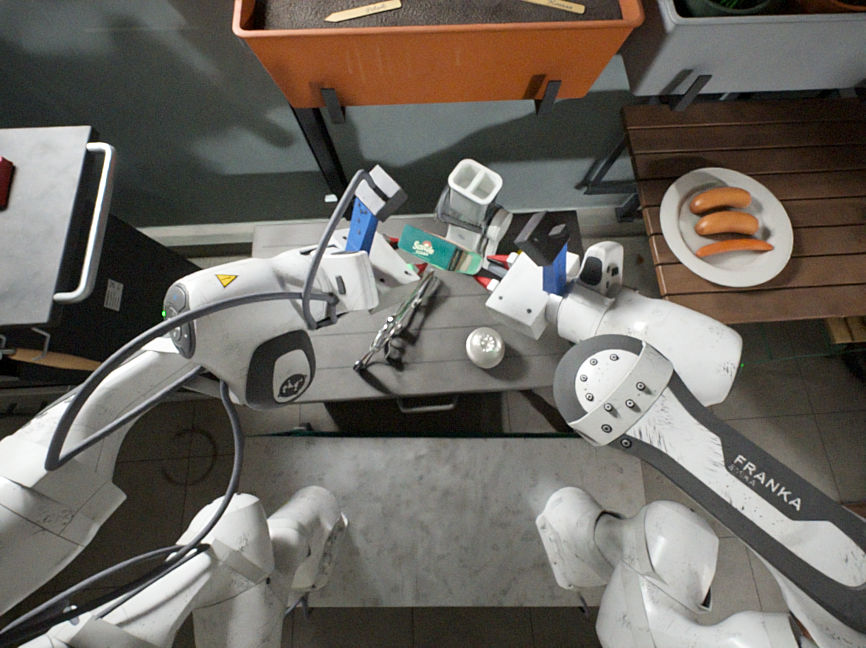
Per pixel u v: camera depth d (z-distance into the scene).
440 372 0.808
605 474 0.888
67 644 0.364
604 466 0.892
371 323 0.834
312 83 0.580
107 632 0.379
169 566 0.313
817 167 0.766
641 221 1.433
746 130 0.787
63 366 0.603
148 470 1.258
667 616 0.473
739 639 0.411
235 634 0.471
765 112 0.800
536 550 0.842
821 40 0.559
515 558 0.837
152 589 0.435
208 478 1.255
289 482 0.870
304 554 0.664
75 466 0.285
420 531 0.848
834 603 0.219
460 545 0.842
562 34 0.520
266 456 0.884
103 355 0.814
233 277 0.327
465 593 0.817
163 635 0.409
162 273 1.011
